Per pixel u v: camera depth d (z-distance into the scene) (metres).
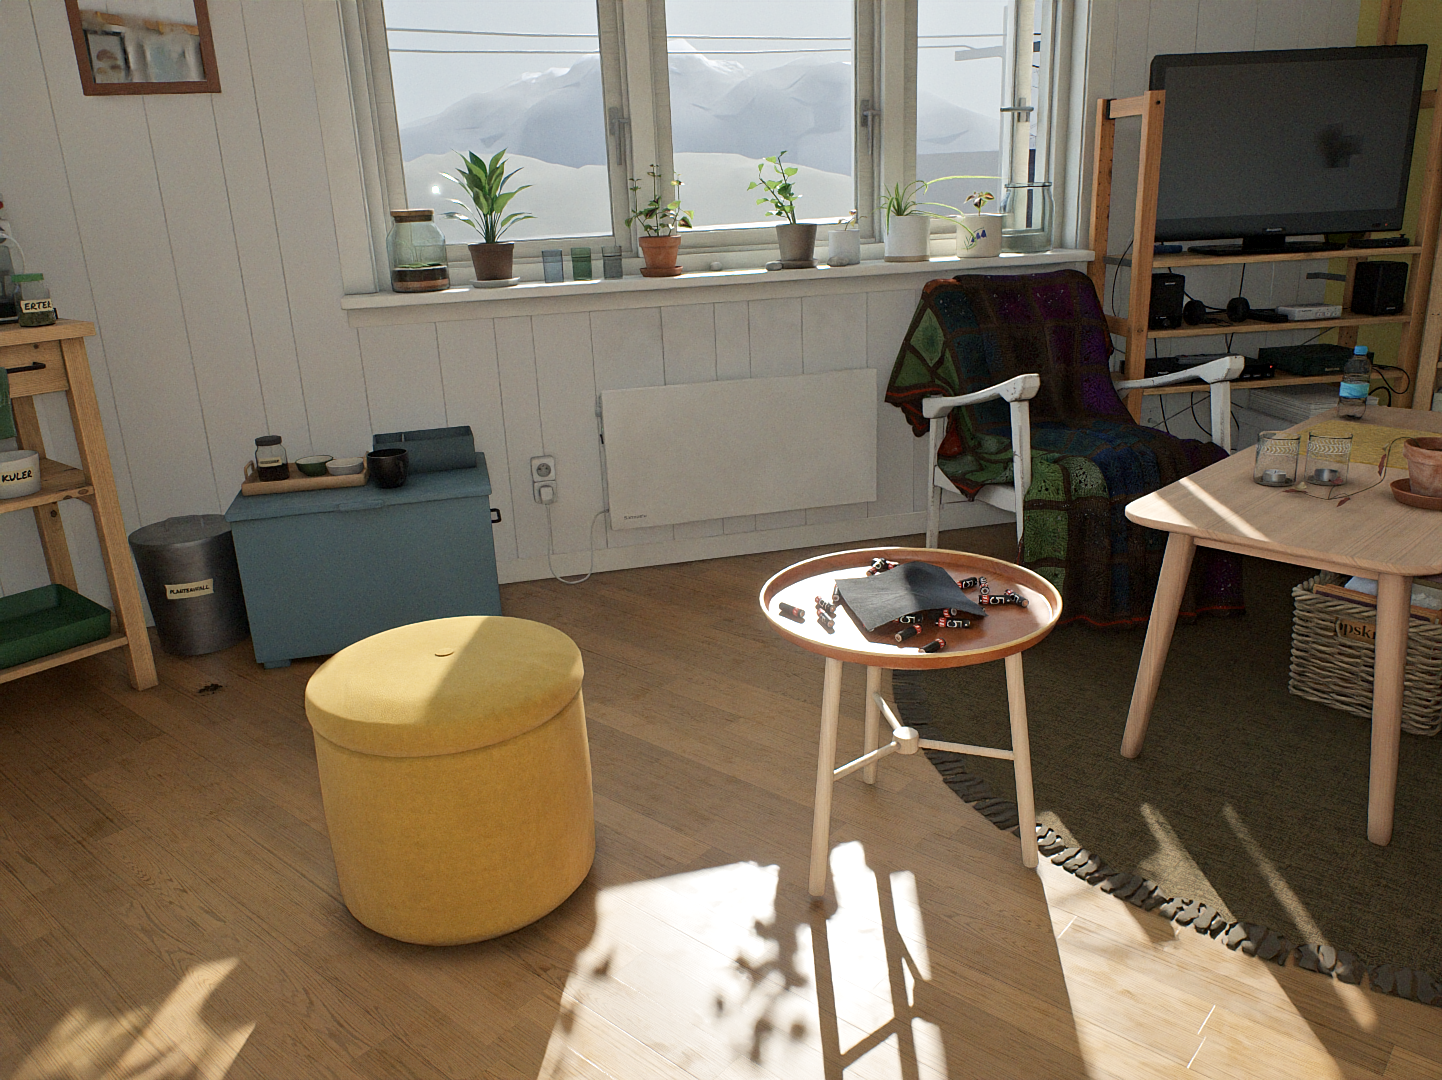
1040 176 3.389
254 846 1.940
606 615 2.914
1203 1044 1.413
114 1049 1.486
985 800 1.977
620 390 3.013
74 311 2.722
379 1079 1.415
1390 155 3.071
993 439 2.830
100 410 2.801
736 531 3.320
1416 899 1.663
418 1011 1.530
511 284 2.895
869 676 1.940
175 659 2.755
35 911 1.786
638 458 3.079
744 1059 1.421
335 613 2.668
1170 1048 1.409
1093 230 3.238
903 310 3.246
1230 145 3.036
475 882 1.599
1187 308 3.144
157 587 2.711
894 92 3.130
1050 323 3.012
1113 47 3.170
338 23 2.671
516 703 1.568
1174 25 3.195
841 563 1.911
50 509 2.748
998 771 2.068
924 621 1.656
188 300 2.777
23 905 1.803
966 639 1.586
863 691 2.421
